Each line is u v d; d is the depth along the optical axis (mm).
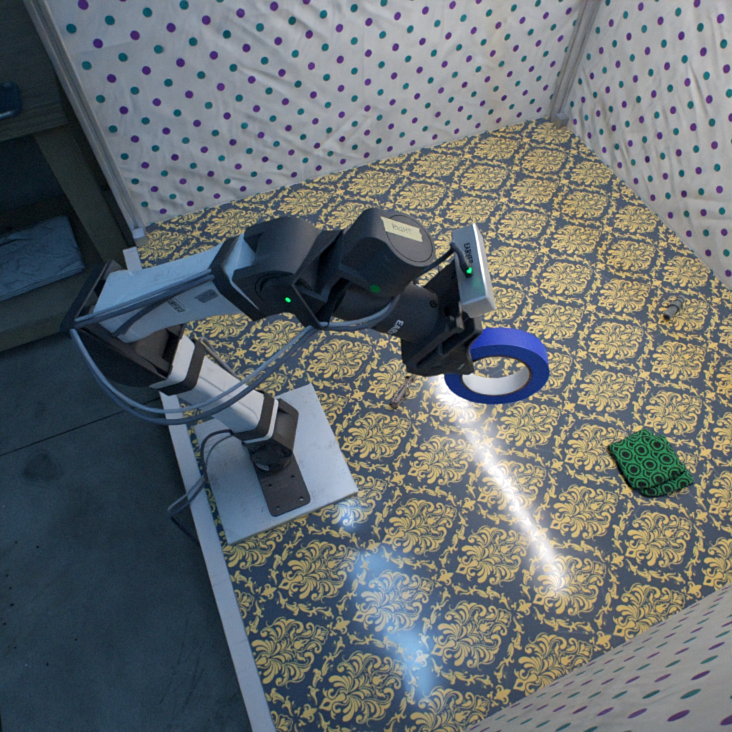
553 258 1193
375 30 1080
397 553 861
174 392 684
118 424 1758
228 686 1374
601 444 961
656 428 978
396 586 835
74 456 1698
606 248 1210
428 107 1287
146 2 881
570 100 1398
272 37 1011
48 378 1846
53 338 1933
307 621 808
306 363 1046
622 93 1236
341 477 914
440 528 882
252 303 508
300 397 993
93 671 1386
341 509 898
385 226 455
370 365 1044
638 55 1160
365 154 1326
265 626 804
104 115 1001
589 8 1202
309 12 1001
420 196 1293
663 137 1175
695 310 1121
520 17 1186
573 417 989
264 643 792
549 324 1098
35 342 1924
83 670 1387
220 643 1426
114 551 1548
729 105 1011
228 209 1265
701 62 1032
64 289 1824
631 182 1304
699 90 1057
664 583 838
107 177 1071
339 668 775
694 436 970
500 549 865
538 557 859
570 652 787
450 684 765
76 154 1387
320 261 526
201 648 1419
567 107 1417
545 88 1384
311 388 1003
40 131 1303
